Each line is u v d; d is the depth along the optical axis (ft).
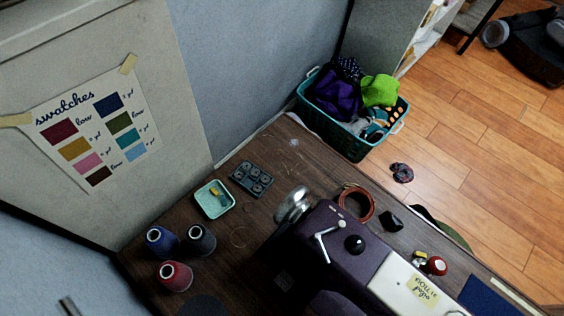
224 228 2.452
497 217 5.252
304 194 1.828
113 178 1.804
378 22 4.978
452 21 7.055
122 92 1.458
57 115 1.277
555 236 5.122
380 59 5.421
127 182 1.937
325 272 1.770
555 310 3.778
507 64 7.305
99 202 1.851
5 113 1.120
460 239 3.398
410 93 6.668
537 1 8.767
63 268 1.521
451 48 7.516
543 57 6.652
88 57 1.225
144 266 2.276
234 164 2.760
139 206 2.227
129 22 1.264
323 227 1.702
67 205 1.661
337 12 5.093
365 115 5.640
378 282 1.524
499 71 7.164
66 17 1.061
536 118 6.460
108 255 2.449
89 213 1.845
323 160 2.825
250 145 2.873
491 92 6.797
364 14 5.065
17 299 1.017
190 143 2.214
